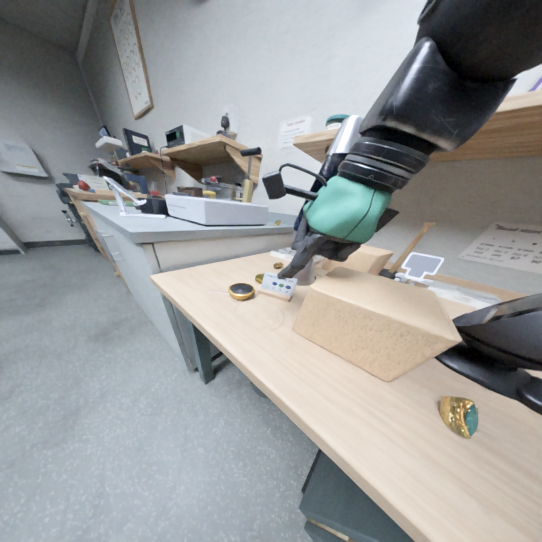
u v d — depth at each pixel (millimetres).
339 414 139
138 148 1237
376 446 122
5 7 1206
